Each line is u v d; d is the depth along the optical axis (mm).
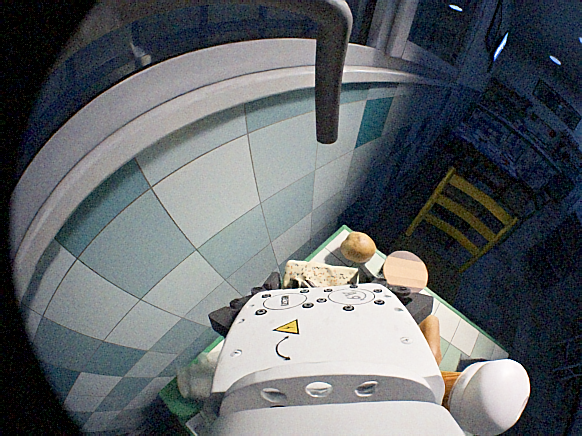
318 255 484
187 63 108
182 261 249
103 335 106
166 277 228
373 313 88
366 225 1339
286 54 197
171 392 195
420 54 405
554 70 1654
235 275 414
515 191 2644
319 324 78
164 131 119
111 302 127
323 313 88
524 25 990
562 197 3032
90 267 87
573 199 3044
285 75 193
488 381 102
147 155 124
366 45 313
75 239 61
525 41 1516
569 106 1918
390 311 91
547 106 2455
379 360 54
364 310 91
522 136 2316
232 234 330
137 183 127
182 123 132
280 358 54
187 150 167
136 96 83
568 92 1717
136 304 178
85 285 78
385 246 1437
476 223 721
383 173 884
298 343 63
